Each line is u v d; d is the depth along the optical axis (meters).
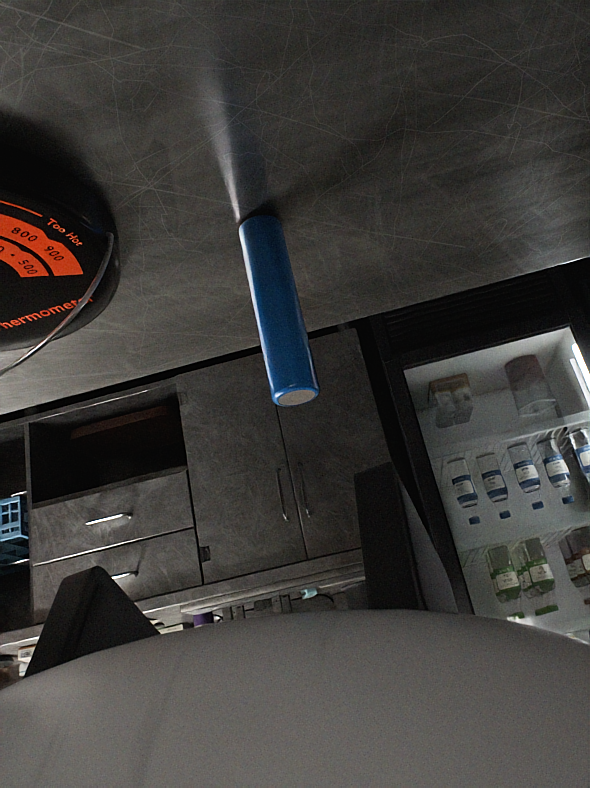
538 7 0.113
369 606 0.053
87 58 0.105
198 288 0.170
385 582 0.054
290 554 2.009
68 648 0.066
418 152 0.140
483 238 0.175
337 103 0.124
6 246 0.127
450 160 0.144
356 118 0.128
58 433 2.509
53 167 0.122
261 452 2.146
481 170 0.150
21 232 0.125
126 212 0.139
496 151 0.145
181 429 2.626
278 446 2.143
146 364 0.201
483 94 0.129
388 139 0.135
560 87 0.131
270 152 0.131
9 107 0.110
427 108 0.129
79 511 2.184
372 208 0.154
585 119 0.141
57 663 0.064
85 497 2.199
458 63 0.121
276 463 2.123
